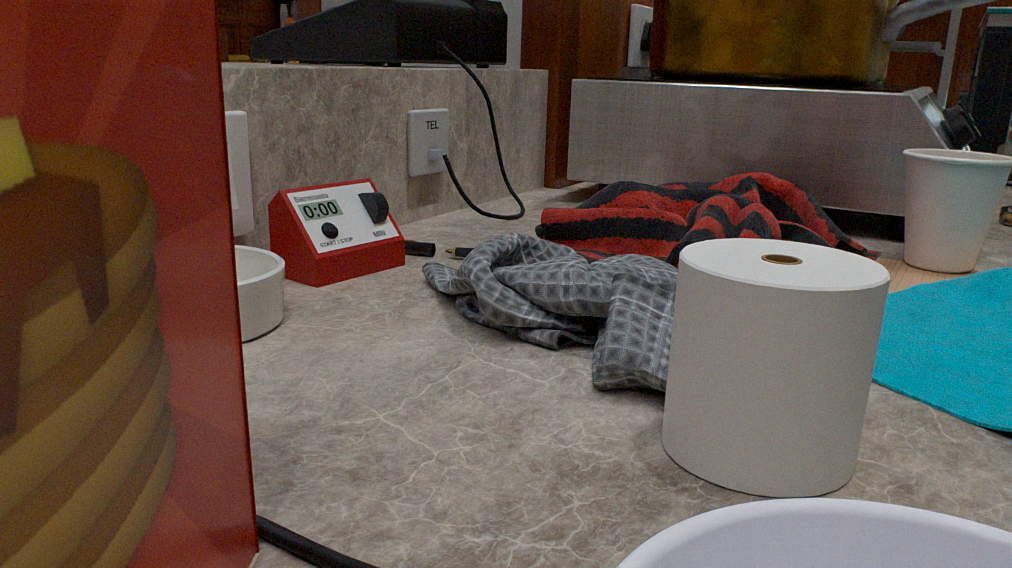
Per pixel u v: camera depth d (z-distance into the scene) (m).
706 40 0.782
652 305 0.377
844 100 0.692
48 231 0.121
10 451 0.113
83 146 0.131
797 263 0.283
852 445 0.282
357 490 0.277
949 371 0.392
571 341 0.426
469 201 0.728
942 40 2.823
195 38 0.180
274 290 0.428
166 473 0.170
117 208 0.144
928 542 0.124
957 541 0.122
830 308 0.256
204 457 0.193
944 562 0.124
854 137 0.696
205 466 0.194
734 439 0.276
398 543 0.247
